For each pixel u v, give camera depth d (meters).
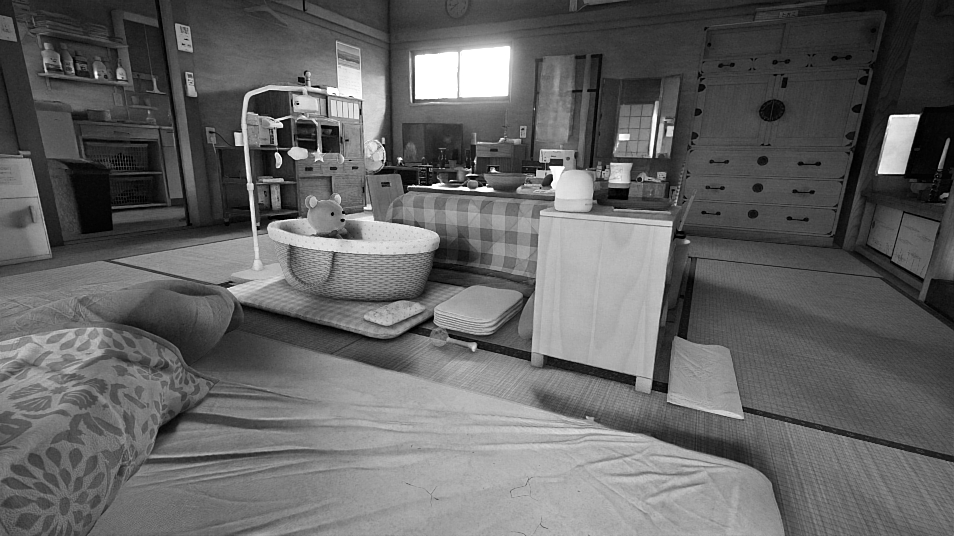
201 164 3.487
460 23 4.819
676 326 1.711
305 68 4.250
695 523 0.679
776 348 1.535
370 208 4.801
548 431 0.895
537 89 4.594
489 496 0.724
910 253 2.465
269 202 3.856
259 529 0.653
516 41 4.590
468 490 0.736
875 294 2.190
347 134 4.285
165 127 4.554
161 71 4.771
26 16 3.870
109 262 2.439
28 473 0.525
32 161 2.630
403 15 5.103
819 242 3.401
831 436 1.055
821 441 1.035
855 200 3.220
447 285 2.009
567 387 1.241
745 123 3.454
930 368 1.418
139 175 4.694
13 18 2.491
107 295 0.858
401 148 5.486
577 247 1.221
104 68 4.353
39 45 4.050
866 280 2.443
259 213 3.589
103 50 4.463
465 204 2.358
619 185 1.404
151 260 2.502
